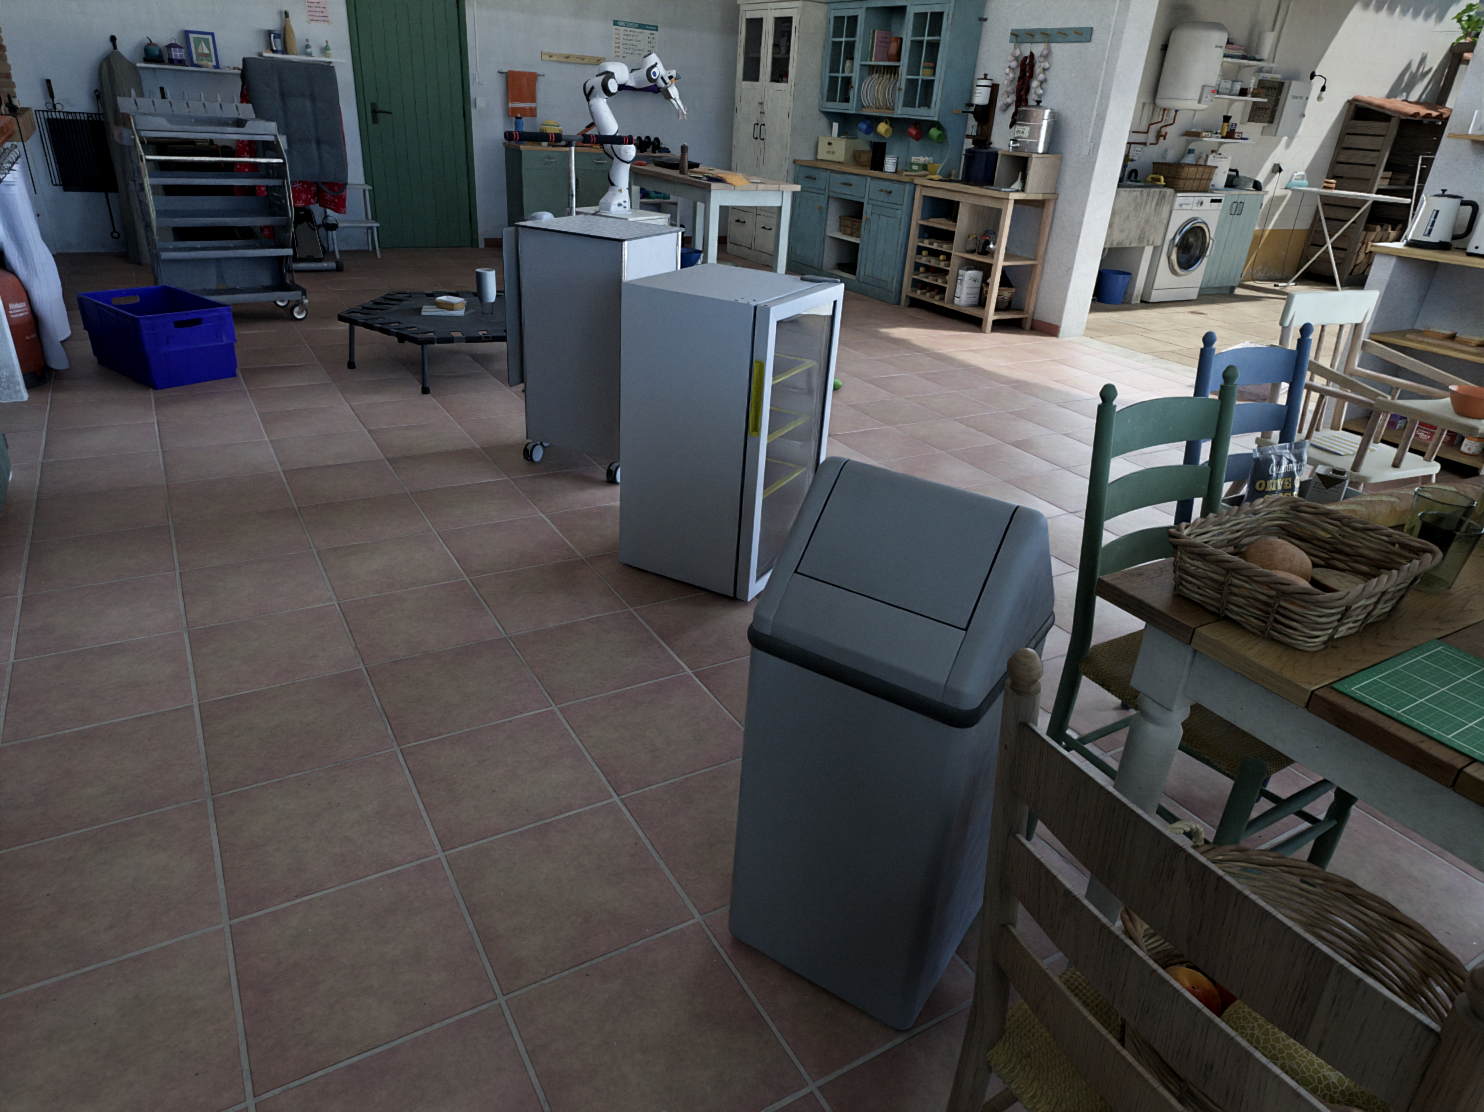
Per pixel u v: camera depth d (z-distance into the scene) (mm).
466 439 3865
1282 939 601
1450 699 1083
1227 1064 678
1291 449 2076
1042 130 5972
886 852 1395
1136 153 7861
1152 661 1332
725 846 1870
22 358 4015
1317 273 9506
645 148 8435
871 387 4975
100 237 6836
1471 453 4199
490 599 2694
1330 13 8370
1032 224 6414
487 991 1541
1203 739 1534
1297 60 8400
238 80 6873
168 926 1618
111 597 2572
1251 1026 897
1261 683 1139
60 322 4678
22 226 3936
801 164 7709
